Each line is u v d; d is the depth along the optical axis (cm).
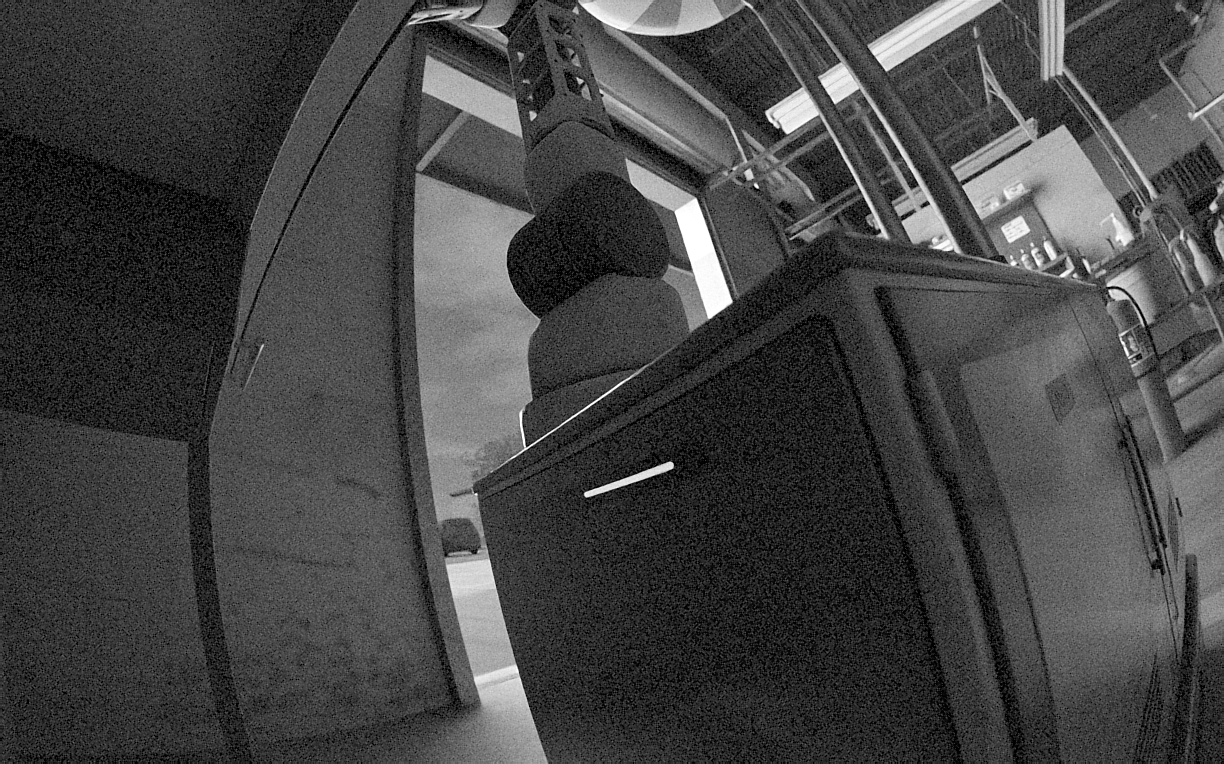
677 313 45.9
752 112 820.1
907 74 815.4
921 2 610.0
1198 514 62.6
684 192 447.9
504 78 297.9
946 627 10.4
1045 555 12.9
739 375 18.2
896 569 11.9
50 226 17.3
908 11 618.4
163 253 25.2
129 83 19.1
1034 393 18.9
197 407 37.1
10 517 38.3
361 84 28.1
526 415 39.9
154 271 24.2
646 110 360.0
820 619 13.7
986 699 8.7
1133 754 9.6
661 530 21.4
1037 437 16.9
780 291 16.8
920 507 12.0
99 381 26.7
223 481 94.6
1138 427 35.8
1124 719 10.7
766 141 836.3
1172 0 645.7
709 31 643.1
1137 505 24.5
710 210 452.3
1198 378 120.1
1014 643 9.9
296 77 23.2
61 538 48.2
